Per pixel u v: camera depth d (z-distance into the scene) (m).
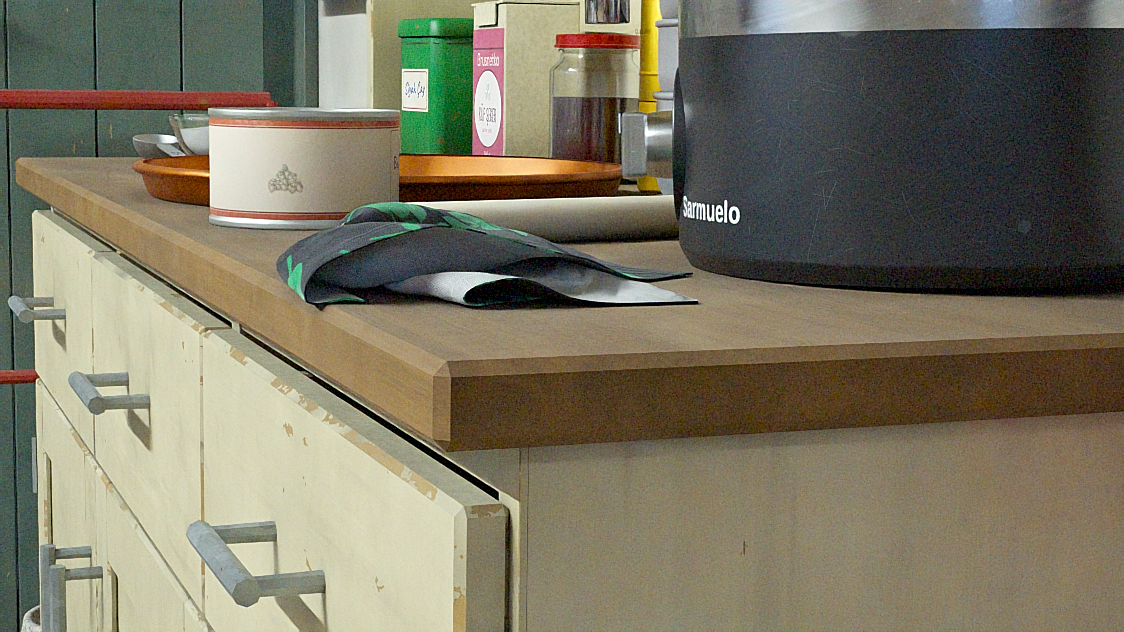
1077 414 0.621
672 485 0.571
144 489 1.118
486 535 0.558
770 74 0.731
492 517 0.558
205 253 0.857
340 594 0.686
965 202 0.702
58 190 1.382
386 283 0.690
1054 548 0.625
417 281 0.673
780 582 0.589
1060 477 0.622
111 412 1.242
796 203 0.728
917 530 0.604
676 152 0.794
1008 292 0.726
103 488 1.291
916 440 0.600
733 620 0.584
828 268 0.723
